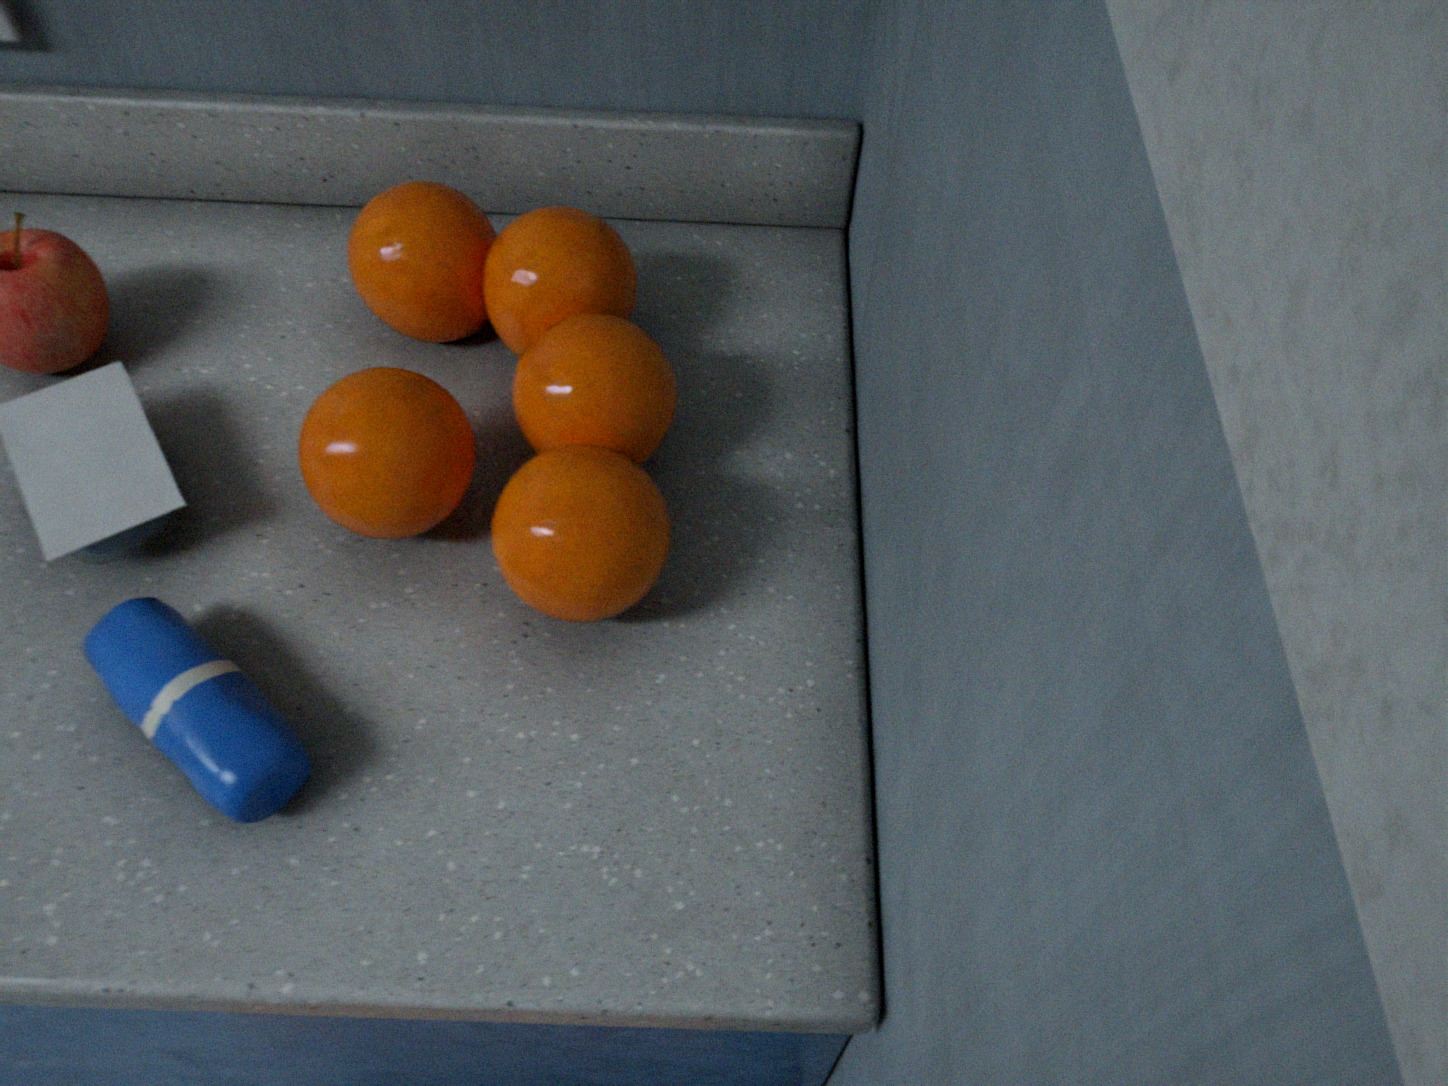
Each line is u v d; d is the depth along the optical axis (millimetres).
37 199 716
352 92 671
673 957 475
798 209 711
